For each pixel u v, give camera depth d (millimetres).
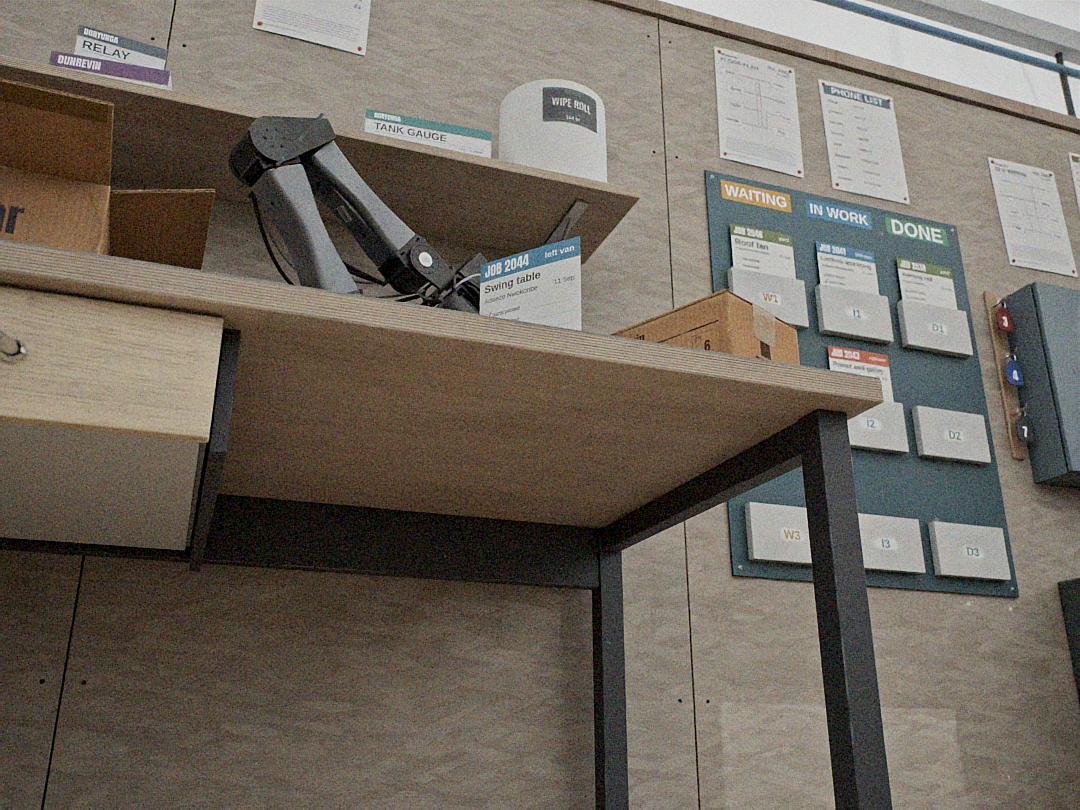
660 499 1452
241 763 1402
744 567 1784
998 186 2385
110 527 1175
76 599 1412
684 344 1139
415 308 926
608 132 2023
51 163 975
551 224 1751
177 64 1737
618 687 1558
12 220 956
